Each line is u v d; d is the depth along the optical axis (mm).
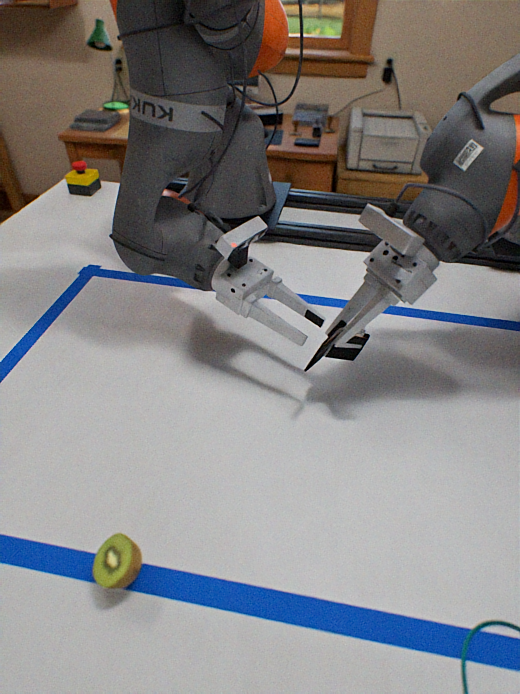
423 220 565
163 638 448
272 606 472
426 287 601
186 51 549
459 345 798
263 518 546
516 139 509
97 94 2461
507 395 709
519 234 982
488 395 708
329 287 930
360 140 2012
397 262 590
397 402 693
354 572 500
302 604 474
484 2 1951
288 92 2310
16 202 2870
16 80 2477
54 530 529
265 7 778
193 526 537
